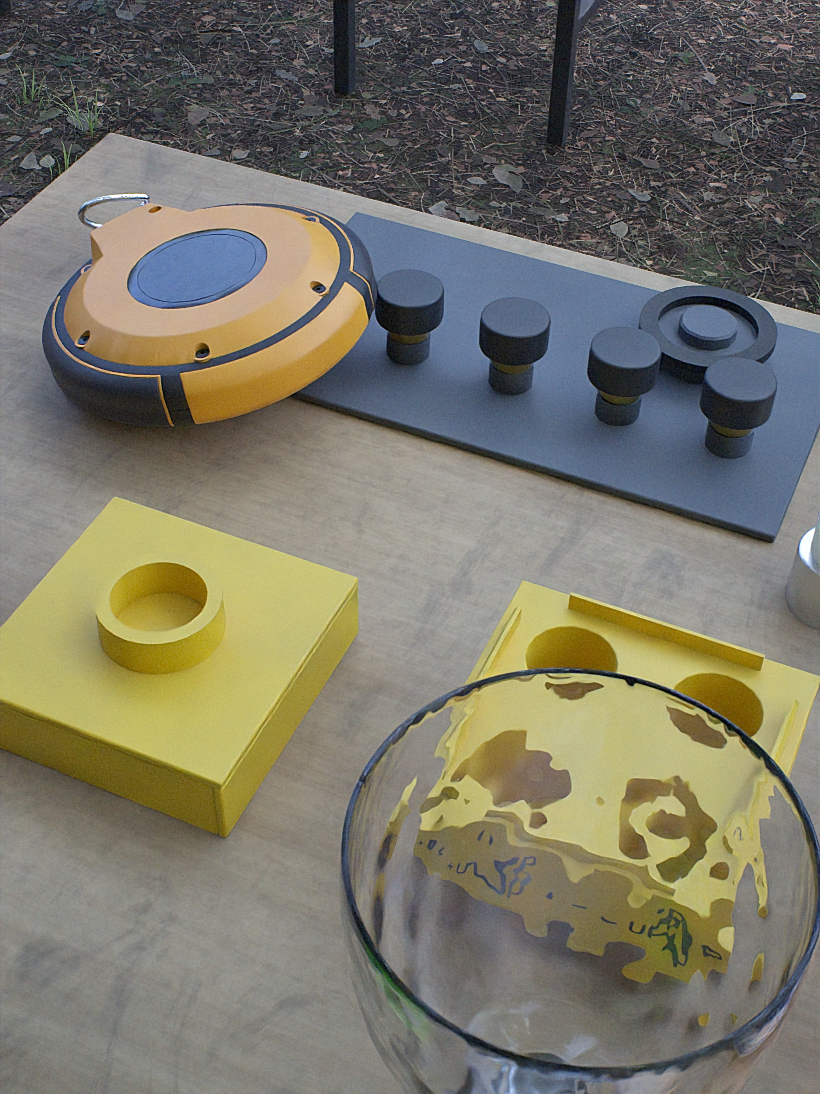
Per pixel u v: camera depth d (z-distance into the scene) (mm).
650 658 461
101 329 587
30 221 713
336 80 2337
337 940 449
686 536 572
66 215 717
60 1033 426
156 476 590
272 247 608
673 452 599
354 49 2313
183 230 630
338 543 566
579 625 471
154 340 575
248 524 572
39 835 473
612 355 590
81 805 481
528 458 595
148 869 465
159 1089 415
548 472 593
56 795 483
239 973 440
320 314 580
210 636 485
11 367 636
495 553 563
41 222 713
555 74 2179
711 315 636
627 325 657
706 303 652
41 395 623
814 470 599
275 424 613
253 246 611
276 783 488
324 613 504
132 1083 416
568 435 605
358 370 632
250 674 485
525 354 603
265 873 464
